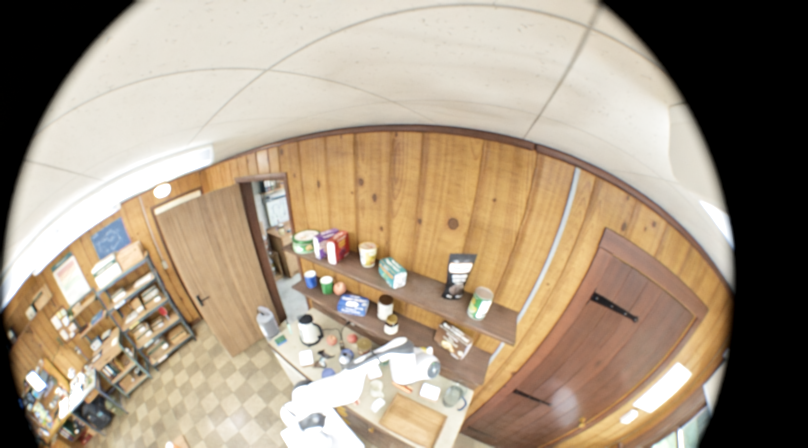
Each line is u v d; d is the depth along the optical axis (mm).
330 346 1505
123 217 1278
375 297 1294
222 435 1467
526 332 789
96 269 946
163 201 1724
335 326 1670
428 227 855
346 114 482
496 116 302
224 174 1744
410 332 1110
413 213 862
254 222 1984
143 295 1640
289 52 108
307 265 1575
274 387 2043
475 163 601
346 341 1547
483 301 687
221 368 2147
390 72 180
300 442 984
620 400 464
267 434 1589
